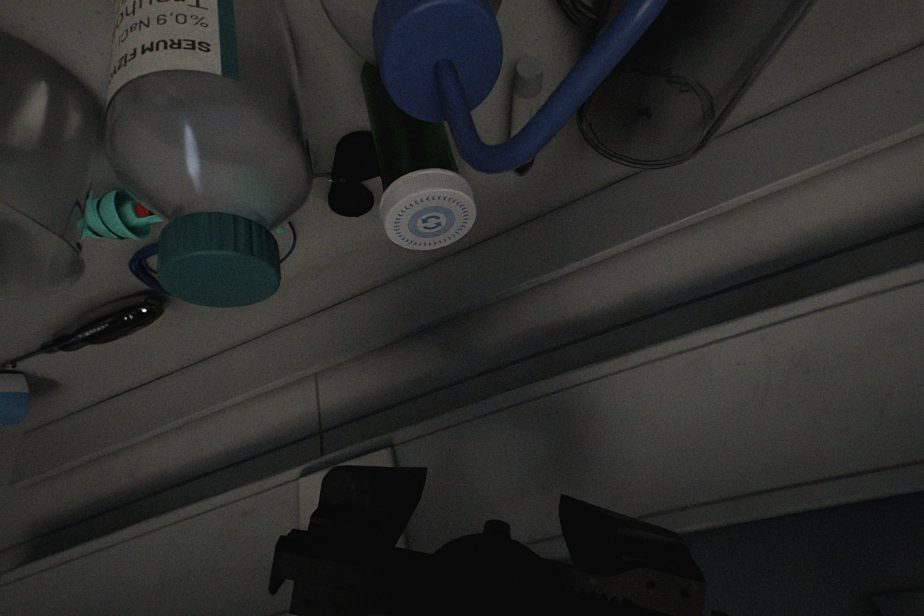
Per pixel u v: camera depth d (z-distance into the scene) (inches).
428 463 13.34
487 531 6.91
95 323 14.80
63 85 9.44
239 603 14.05
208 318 17.45
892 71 13.75
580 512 9.16
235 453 18.52
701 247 14.56
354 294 18.20
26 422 21.65
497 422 12.99
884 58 13.91
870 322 10.75
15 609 17.12
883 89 13.66
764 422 10.76
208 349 19.49
